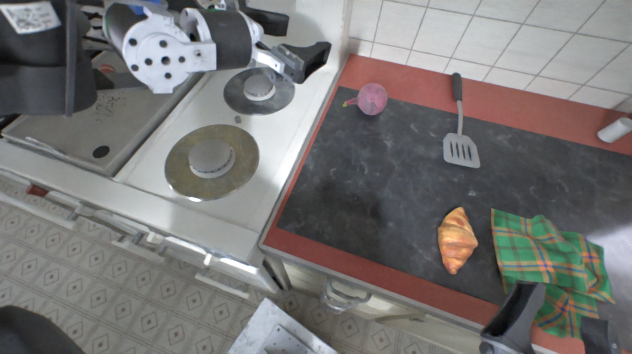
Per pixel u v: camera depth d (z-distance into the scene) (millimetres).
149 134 601
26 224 1444
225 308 1231
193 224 487
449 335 759
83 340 1162
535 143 593
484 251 464
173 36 210
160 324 1196
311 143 593
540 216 475
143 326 1192
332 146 586
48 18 149
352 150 580
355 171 551
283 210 504
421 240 474
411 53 710
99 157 544
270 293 964
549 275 404
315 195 521
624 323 407
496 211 502
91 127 588
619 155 576
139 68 209
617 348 272
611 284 436
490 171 553
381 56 746
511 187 533
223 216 505
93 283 1286
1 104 156
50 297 1253
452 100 668
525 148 585
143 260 1345
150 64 208
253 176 553
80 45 177
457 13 598
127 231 836
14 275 1304
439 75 719
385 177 544
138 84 232
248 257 457
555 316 392
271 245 471
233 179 547
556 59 606
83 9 875
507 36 602
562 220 496
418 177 544
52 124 592
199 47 225
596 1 505
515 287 293
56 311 1222
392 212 503
